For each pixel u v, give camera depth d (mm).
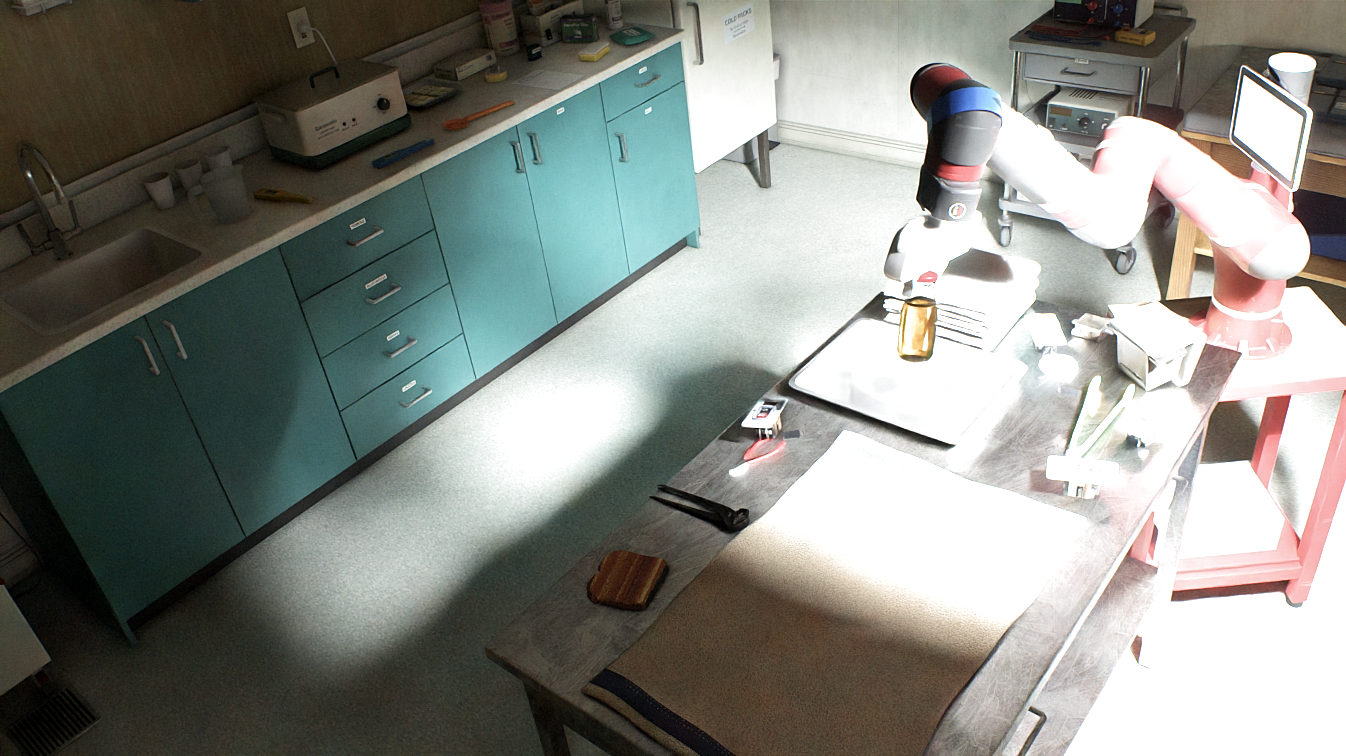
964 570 1615
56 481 2579
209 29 3179
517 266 3598
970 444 1862
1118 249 3779
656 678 1515
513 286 3610
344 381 3177
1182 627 2541
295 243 2916
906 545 1671
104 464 2667
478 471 3354
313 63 3482
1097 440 1832
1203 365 1967
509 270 3574
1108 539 1641
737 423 1988
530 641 1608
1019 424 1891
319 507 3301
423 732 2553
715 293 4088
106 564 2745
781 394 2047
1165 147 1773
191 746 2592
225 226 2916
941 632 1523
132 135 3091
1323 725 2267
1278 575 2479
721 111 4278
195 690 2742
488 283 3516
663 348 3812
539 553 3014
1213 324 2257
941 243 1594
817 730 1413
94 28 2916
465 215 3357
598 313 4068
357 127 3206
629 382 3661
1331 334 2247
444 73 3718
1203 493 2550
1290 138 1943
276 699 2688
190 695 2730
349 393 3204
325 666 2761
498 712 2576
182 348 2703
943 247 1599
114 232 2980
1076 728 2012
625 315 4032
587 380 3701
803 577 1641
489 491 3267
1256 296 2162
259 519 3083
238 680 2755
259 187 3118
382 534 3162
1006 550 1638
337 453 3234
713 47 4122
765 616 1585
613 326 3977
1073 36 3639
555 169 3607
